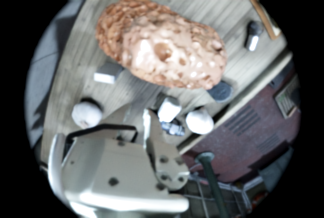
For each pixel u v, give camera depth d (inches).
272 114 59.08
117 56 4.24
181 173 2.52
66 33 9.92
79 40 6.46
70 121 9.54
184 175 2.54
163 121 8.96
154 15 3.22
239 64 8.06
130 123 10.14
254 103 53.71
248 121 59.86
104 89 8.30
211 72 3.50
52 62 10.49
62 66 7.13
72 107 8.84
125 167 2.15
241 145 71.00
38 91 10.51
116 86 8.25
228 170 87.73
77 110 7.51
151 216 2.24
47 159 12.35
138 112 9.59
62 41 10.10
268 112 57.91
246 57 7.81
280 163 80.97
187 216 55.61
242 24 6.65
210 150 70.25
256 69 8.34
